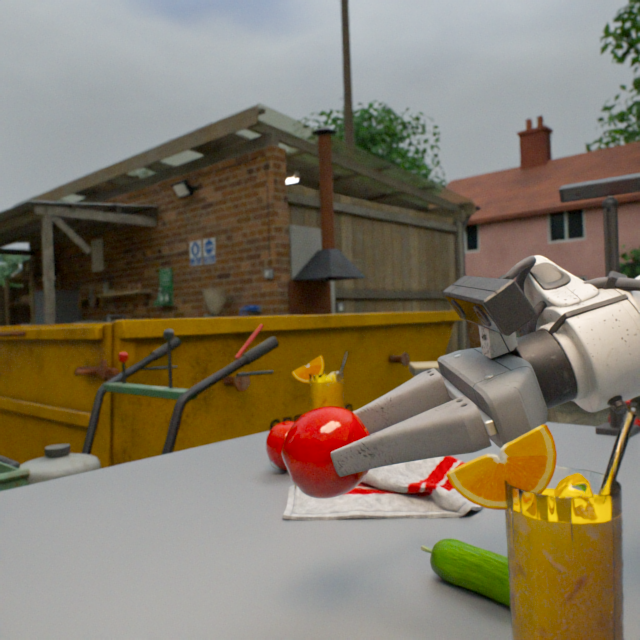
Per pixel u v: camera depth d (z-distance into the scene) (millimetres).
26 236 7948
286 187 5461
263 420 2584
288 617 442
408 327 3385
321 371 1010
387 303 6941
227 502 728
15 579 526
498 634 408
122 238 7183
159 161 6700
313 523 643
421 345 3513
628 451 914
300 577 509
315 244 5771
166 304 6403
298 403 2744
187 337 2233
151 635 423
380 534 603
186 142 5942
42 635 428
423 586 484
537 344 431
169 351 1639
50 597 488
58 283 8293
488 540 577
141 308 6925
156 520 670
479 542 573
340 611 448
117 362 2006
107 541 611
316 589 486
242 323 2366
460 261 8159
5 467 1255
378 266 6824
